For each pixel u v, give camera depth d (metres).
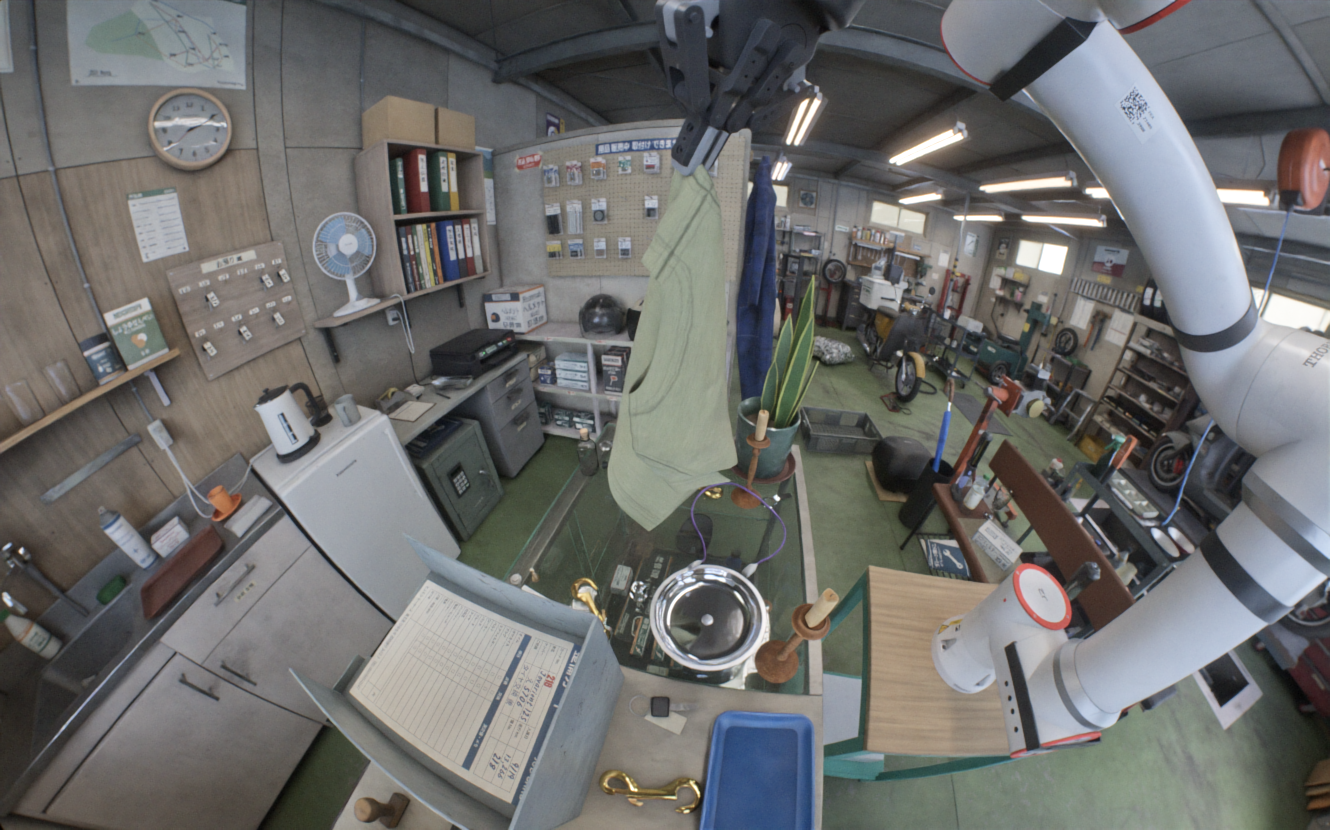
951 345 3.488
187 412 0.344
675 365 0.221
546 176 1.478
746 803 0.184
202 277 0.329
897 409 2.722
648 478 0.311
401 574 0.929
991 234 3.924
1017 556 0.778
